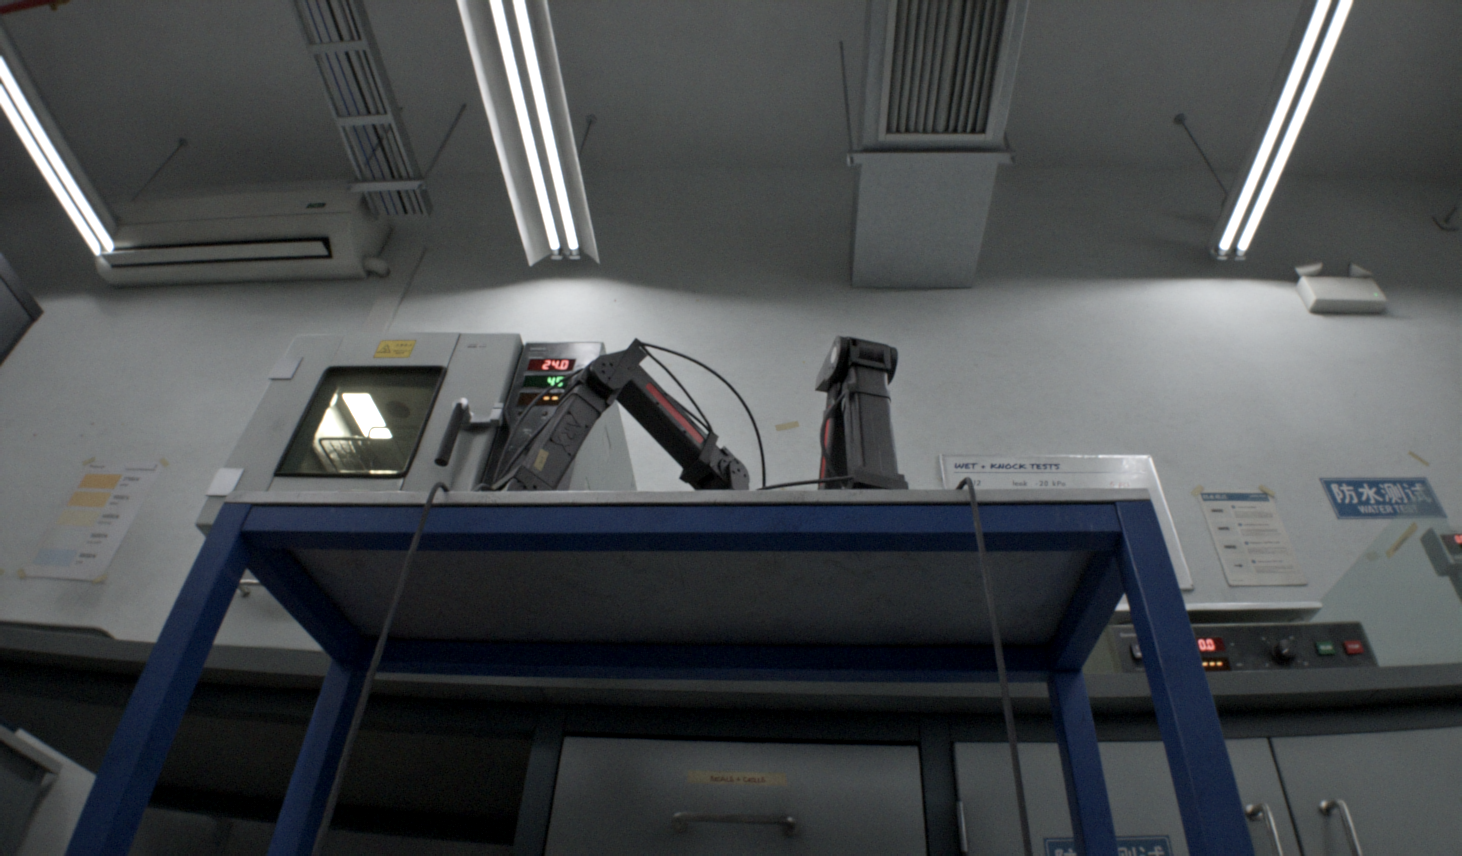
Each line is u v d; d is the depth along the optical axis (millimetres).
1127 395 2412
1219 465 2230
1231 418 2338
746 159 3259
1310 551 2036
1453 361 2453
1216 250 2696
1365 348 2504
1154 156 3153
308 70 3021
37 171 3360
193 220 2842
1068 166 3212
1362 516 2095
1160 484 2184
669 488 2258
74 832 611
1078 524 752
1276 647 1174
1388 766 1008
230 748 1410
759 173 3257
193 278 2921
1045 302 2693
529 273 2902
